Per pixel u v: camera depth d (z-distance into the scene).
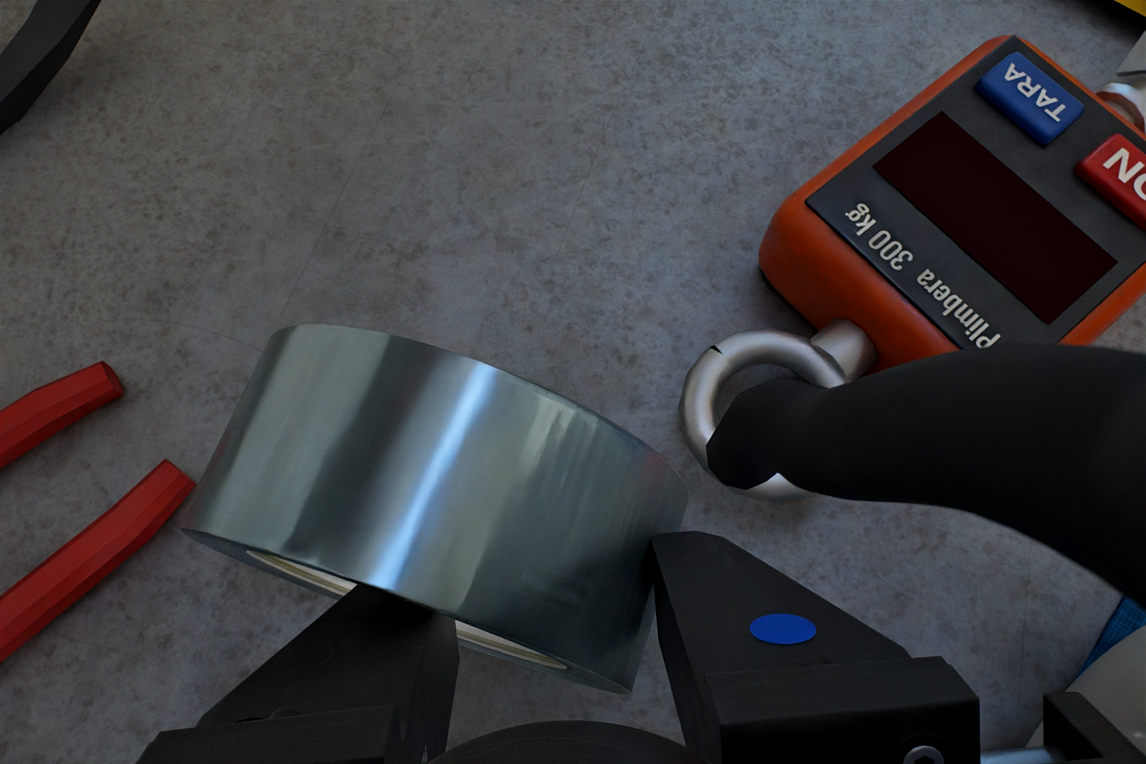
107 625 0.280
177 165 0.335
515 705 0.273
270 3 0.360
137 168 0.335
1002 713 0.272
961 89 0.293
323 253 0.323
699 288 0.319
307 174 0.334
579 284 0.319
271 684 0.162
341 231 0.326
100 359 0.310
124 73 0.349
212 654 0.278
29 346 0.311
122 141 0.338
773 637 0.161
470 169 0.335
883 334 0.275
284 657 0.171
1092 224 0.277
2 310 0.316
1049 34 0.356
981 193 0.280
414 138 0.339
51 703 0.273
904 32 0.356
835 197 0.280
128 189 0.332
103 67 0.349
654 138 0.339
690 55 0.352
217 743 0.133
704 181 0.333
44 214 0.328
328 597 0.283
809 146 0.338
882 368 0.286
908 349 0.271
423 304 0.317
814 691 0.132
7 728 0.270
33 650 0.278
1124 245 0.275
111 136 0.339
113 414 0.303
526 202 0.330
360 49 0.353
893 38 0.355
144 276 0.320
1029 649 0.279
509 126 0.341
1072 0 0.361
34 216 0.328
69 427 0.301
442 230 0.326
